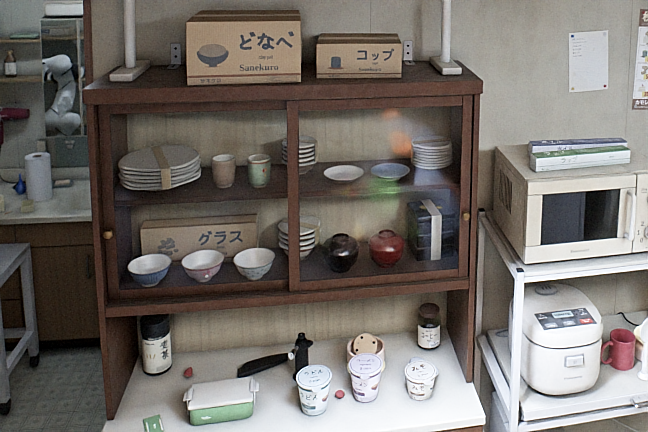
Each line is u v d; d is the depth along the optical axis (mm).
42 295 3107
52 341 3203
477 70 2120
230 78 1667
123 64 1882
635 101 2256
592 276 2289
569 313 1897
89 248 3136
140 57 1890
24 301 3007
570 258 1784
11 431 2618
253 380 1773
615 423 2377
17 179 3492
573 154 1837
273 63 1690
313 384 1715
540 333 1808
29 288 3007
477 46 2112
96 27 1855
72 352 3189
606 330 2167
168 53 1907
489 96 2138
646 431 2412
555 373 1799
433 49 2081
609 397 1831
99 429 2674
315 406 1720
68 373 3025
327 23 2000
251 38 1670
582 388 1822
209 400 1689
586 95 2214
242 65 1670
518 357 1752
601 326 1850
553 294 2006
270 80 1693
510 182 1887
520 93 2160
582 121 2220
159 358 1867
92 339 3247
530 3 2137
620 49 2225
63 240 3106
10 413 2724
